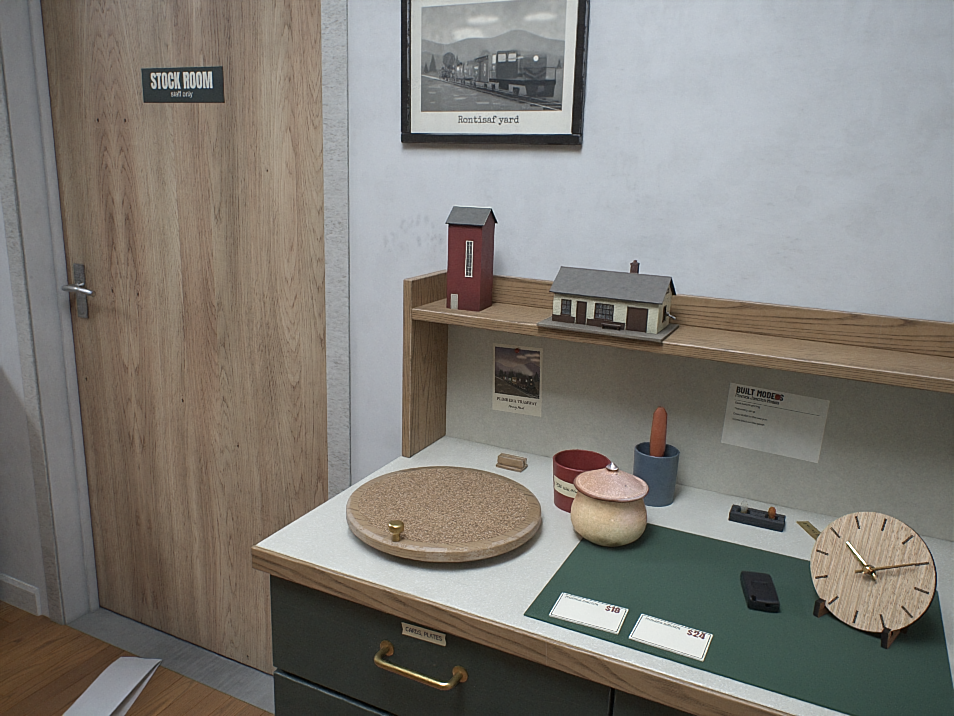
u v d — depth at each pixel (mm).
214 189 1848
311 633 1092
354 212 1556
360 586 1006
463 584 1006
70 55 1971
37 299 2093
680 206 1269
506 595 984
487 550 1036
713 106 1215
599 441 1390
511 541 1058
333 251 1589
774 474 1264
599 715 906
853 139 1139
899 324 1138
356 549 1086
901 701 807
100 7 1891
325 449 1861
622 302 1199
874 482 1198
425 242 1497
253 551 1083
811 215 1185
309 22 1636
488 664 963
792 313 1201
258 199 1795
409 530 1071
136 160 1943
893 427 1170
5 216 2037
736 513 1205
